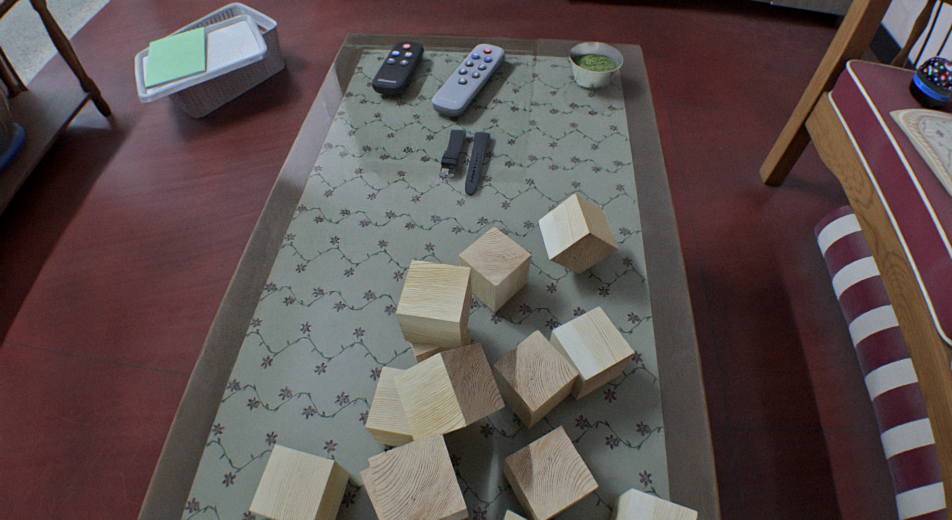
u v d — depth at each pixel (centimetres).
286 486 33.6
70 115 123.4
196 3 179.1
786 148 106.0
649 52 150.0
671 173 118.7
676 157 122.0
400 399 33.9
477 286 46.3
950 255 58.5
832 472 76.9
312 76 145.2
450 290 37.1
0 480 75.8
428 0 171.3
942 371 58.4
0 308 98.6
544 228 48.4
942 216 61.7
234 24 138.2
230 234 109.8
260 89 142.3
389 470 29.6
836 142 87.9
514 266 44.3
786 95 137.7
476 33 157.3
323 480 33.8
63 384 88.3
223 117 135.1
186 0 181.5
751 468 78.3
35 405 85.4
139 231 111.0
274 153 125.4
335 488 35.7
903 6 136.4
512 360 39.0
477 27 159.5
